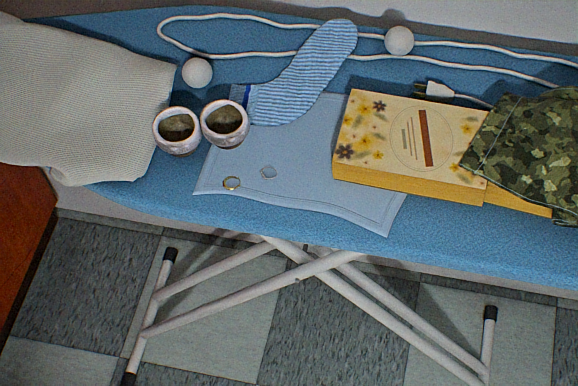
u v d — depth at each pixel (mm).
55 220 1916
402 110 973
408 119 967
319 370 1733
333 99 1034
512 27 1135
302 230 943
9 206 1649
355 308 1803
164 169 987
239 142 984
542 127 934
